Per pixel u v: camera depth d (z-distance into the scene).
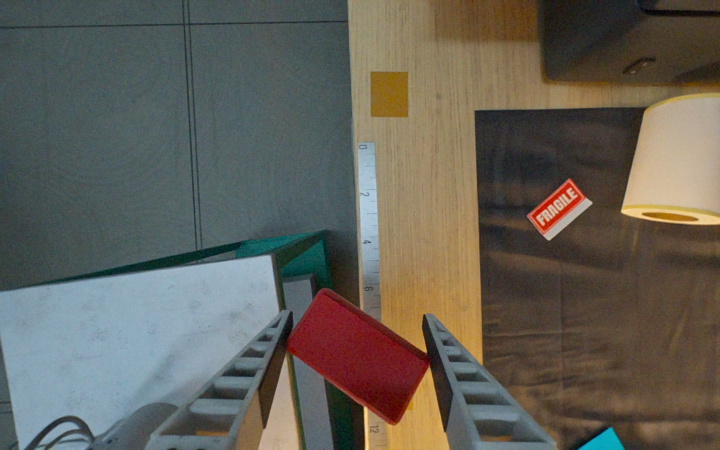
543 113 0.330
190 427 0.101
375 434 0.332
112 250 1.195
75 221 1.187
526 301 0.333
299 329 0.137
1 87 1.165
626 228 0.335
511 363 0.335
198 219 1.204
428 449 0.335
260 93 1.200
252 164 1.206
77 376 0.363
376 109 0.324
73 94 1.175
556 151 0.331
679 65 0.286
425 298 0.331
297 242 0.549
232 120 1.199
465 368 0.120
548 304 0.335
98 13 1.171
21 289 0.359
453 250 0.331
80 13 1.169
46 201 1.181
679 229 0.338
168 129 1.191
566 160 0.331
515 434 0.103
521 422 0.100
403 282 0.329
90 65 1.175
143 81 1.183
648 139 0.299
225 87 1.195
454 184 0.329
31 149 1.175
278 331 0.140
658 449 0.343
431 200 0.328
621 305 0.337
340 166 1.218
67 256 1.189
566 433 0.338
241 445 0.094
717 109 0.264
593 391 0.339
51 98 1.173
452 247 0.330
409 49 0.324
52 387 0.362
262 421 0.115
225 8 1.188
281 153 1.209
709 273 0.340
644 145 0.302
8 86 1.166
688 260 0.339
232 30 1.191
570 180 0.330
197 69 1.189
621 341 0.338
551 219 0.330
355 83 0.323
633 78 0.312
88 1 1.169
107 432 0.343
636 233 0.336
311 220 1.219
